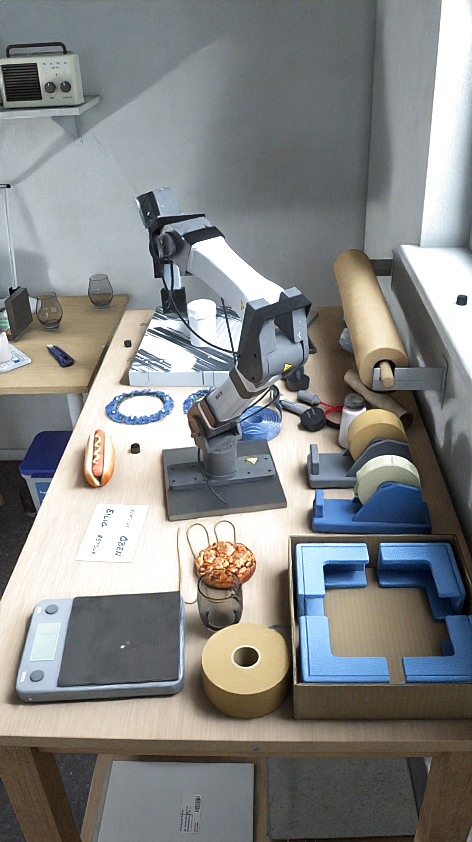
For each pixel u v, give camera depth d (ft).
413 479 3.729
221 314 6.280
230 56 7.038
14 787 3.274
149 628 3.232
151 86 7.215
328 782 4.792
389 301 6.380
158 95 7.260
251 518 4.049
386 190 6.428
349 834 4.475
